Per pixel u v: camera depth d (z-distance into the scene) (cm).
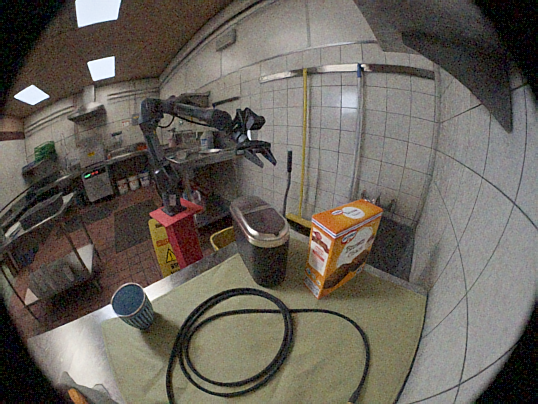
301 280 38.8
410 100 67.6
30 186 128.7
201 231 213.7
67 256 100.9
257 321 29.2
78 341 12.8
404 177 86.3
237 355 22.5
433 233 44.9
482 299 7.7
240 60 143.5
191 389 15.1
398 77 66.6
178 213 62.4
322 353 22.3
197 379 17.1
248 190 200.9
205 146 205.1
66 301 73.0
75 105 195.4
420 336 19.9
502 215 8.3
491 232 10.6
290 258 45.9
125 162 361.7
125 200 304.5
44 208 54.5
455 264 20.4
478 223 15.4
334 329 26.5
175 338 23.6
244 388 16.9
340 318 28.5
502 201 8.6
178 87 264.5
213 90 190.1
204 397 14.3
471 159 21.3
